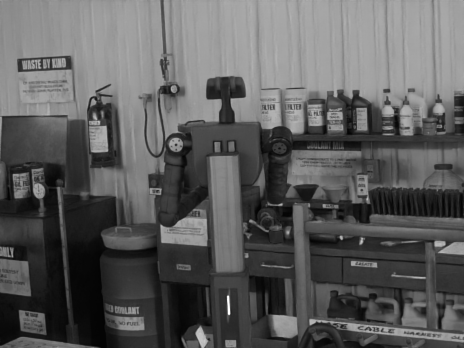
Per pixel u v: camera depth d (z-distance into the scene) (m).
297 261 2.390
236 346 3.916
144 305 5.230
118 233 5.273
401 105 4.703
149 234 5.228
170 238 5.048
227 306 3.894
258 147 3.904
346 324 2.352
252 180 3.922
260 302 5.284
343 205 4.841
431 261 2.271
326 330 2.317
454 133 4.627
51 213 5.245
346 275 4.313
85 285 5.496
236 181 3.834
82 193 5.646
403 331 2.277
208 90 3.982
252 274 4.564
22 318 5.349
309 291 2.407
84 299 5.491
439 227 2.212
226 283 3.882
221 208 3.851
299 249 2.382
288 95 4.911
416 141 4.506
